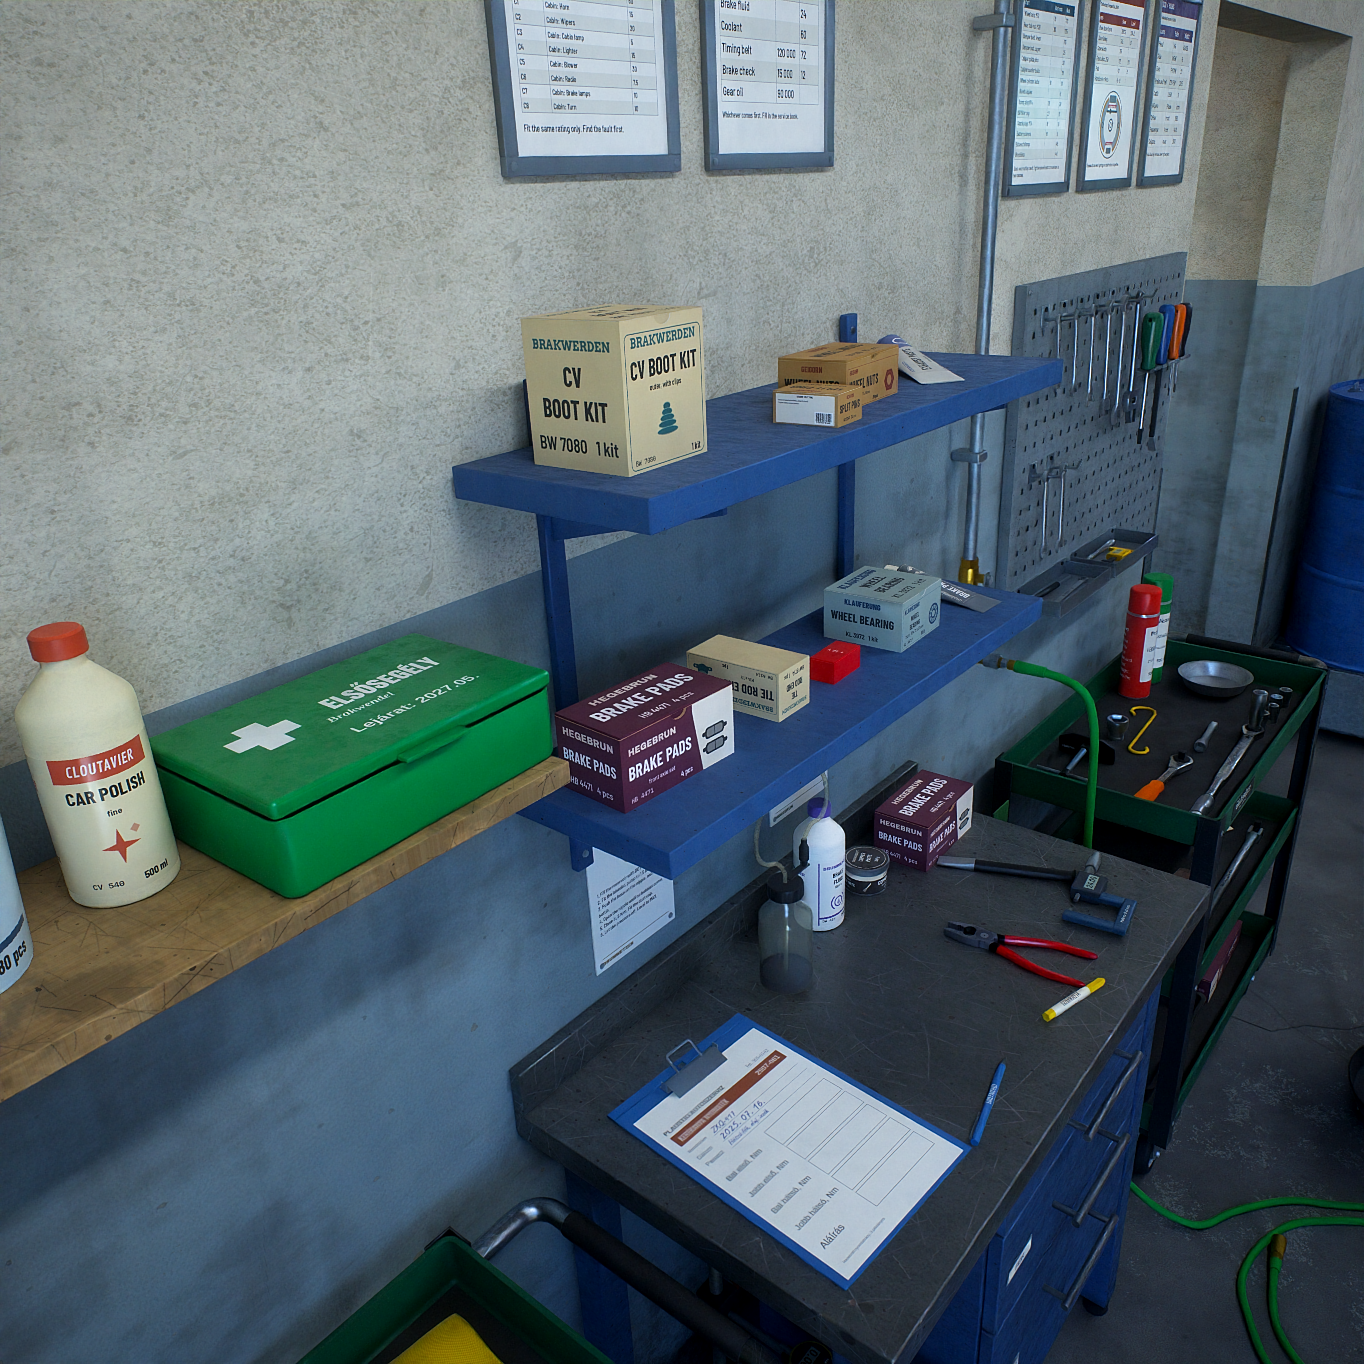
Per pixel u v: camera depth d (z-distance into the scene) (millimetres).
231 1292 1042
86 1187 904
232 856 781
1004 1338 1461
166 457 822
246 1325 1065
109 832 734
